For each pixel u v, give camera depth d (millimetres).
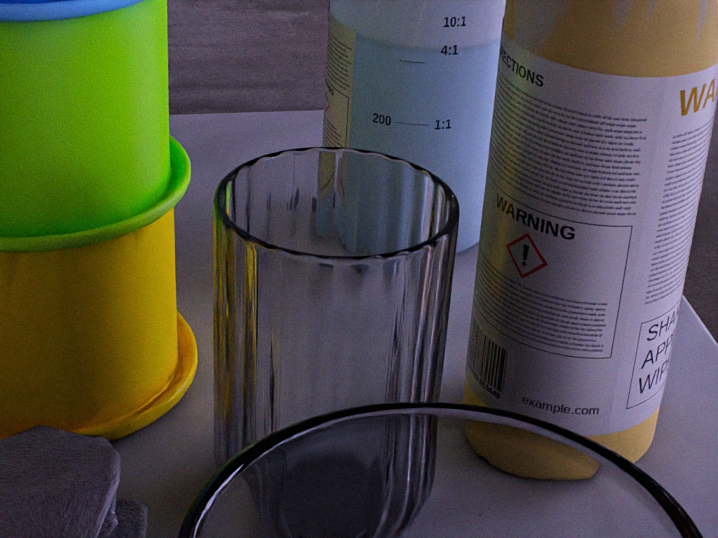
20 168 434
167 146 475
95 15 422
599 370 456
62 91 427
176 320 510
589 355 453
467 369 490
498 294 460
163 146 469
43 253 446
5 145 430
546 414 466
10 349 459
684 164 431
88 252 451
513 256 449
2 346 459
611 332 450
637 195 428
